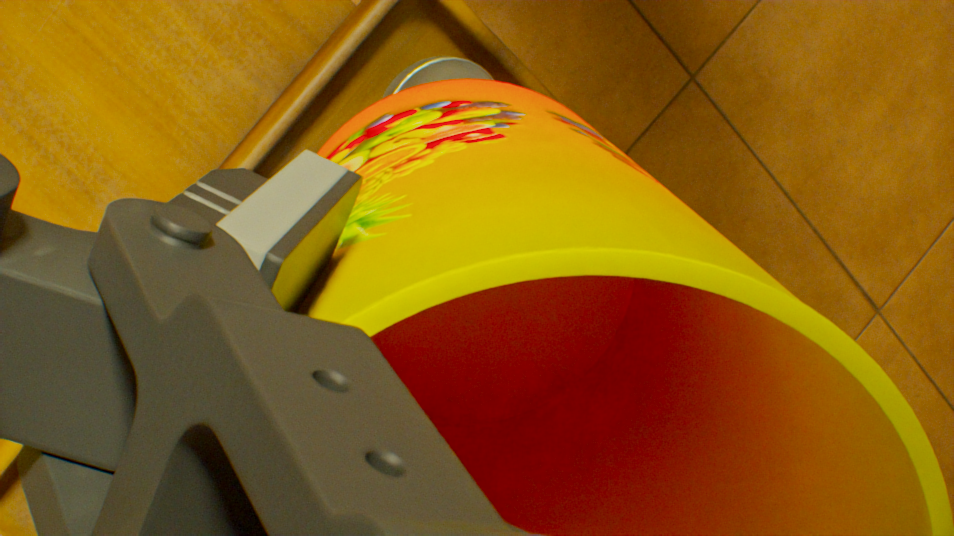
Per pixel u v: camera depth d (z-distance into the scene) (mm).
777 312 138
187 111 437
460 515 84
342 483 82
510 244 140
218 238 121
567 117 233
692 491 219
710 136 1580
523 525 239
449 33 457
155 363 101
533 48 1465
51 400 116
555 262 134
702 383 227
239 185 151
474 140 196
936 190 1736
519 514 242
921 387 1813
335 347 98
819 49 1610
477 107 223
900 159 1700
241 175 154
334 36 441
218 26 433
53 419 116
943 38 1680
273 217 134
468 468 258
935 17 1667
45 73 416
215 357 93
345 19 444
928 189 1730
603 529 230
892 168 1698
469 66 445
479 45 454
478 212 155
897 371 1788
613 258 135
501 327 268
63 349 114
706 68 1555
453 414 272
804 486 186
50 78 417
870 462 161
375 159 205
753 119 1598
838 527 175
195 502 99
